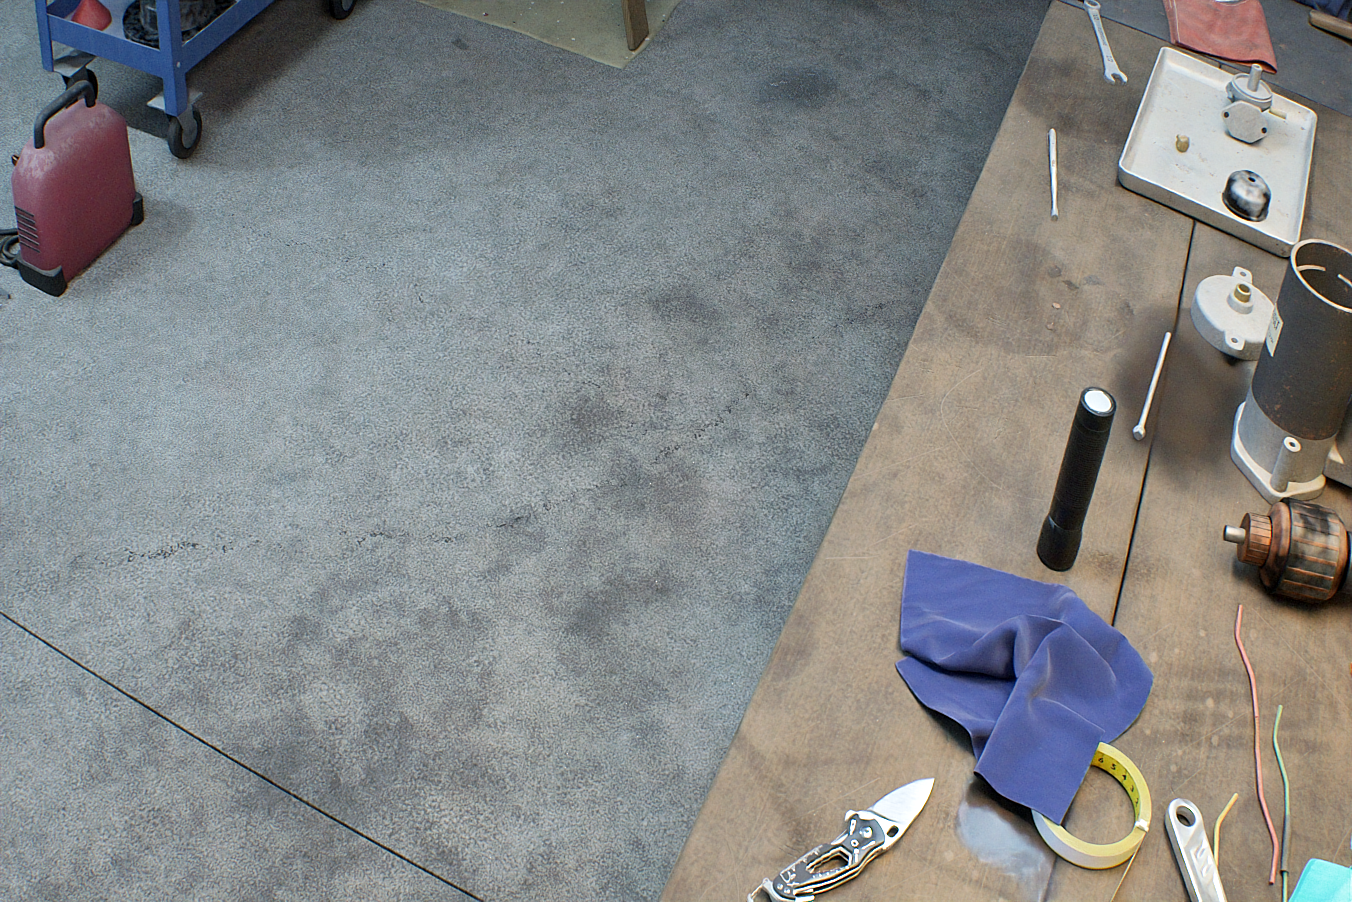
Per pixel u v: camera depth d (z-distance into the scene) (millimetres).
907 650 1041
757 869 916
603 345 2735
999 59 3641
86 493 2367
